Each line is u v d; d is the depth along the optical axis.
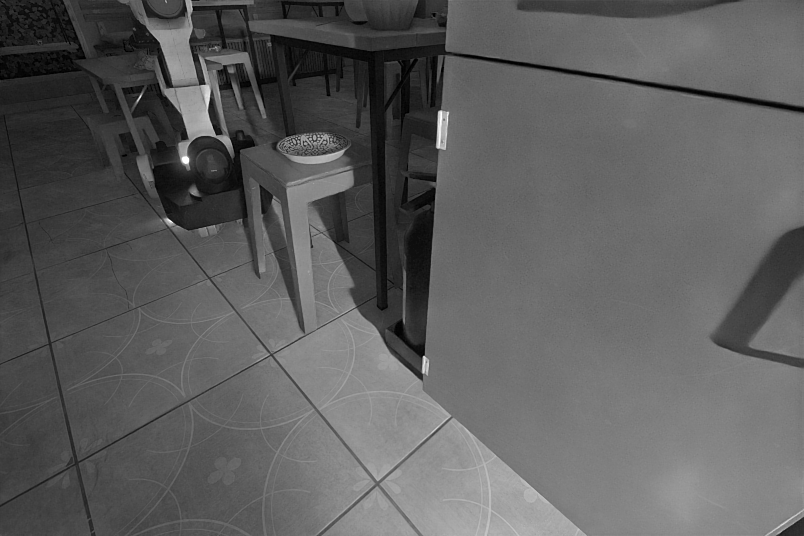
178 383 0.985
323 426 0.893
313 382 0.992
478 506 0.757
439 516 0.742
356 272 1.373
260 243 1.298
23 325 1.146
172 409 0.926
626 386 0.464
